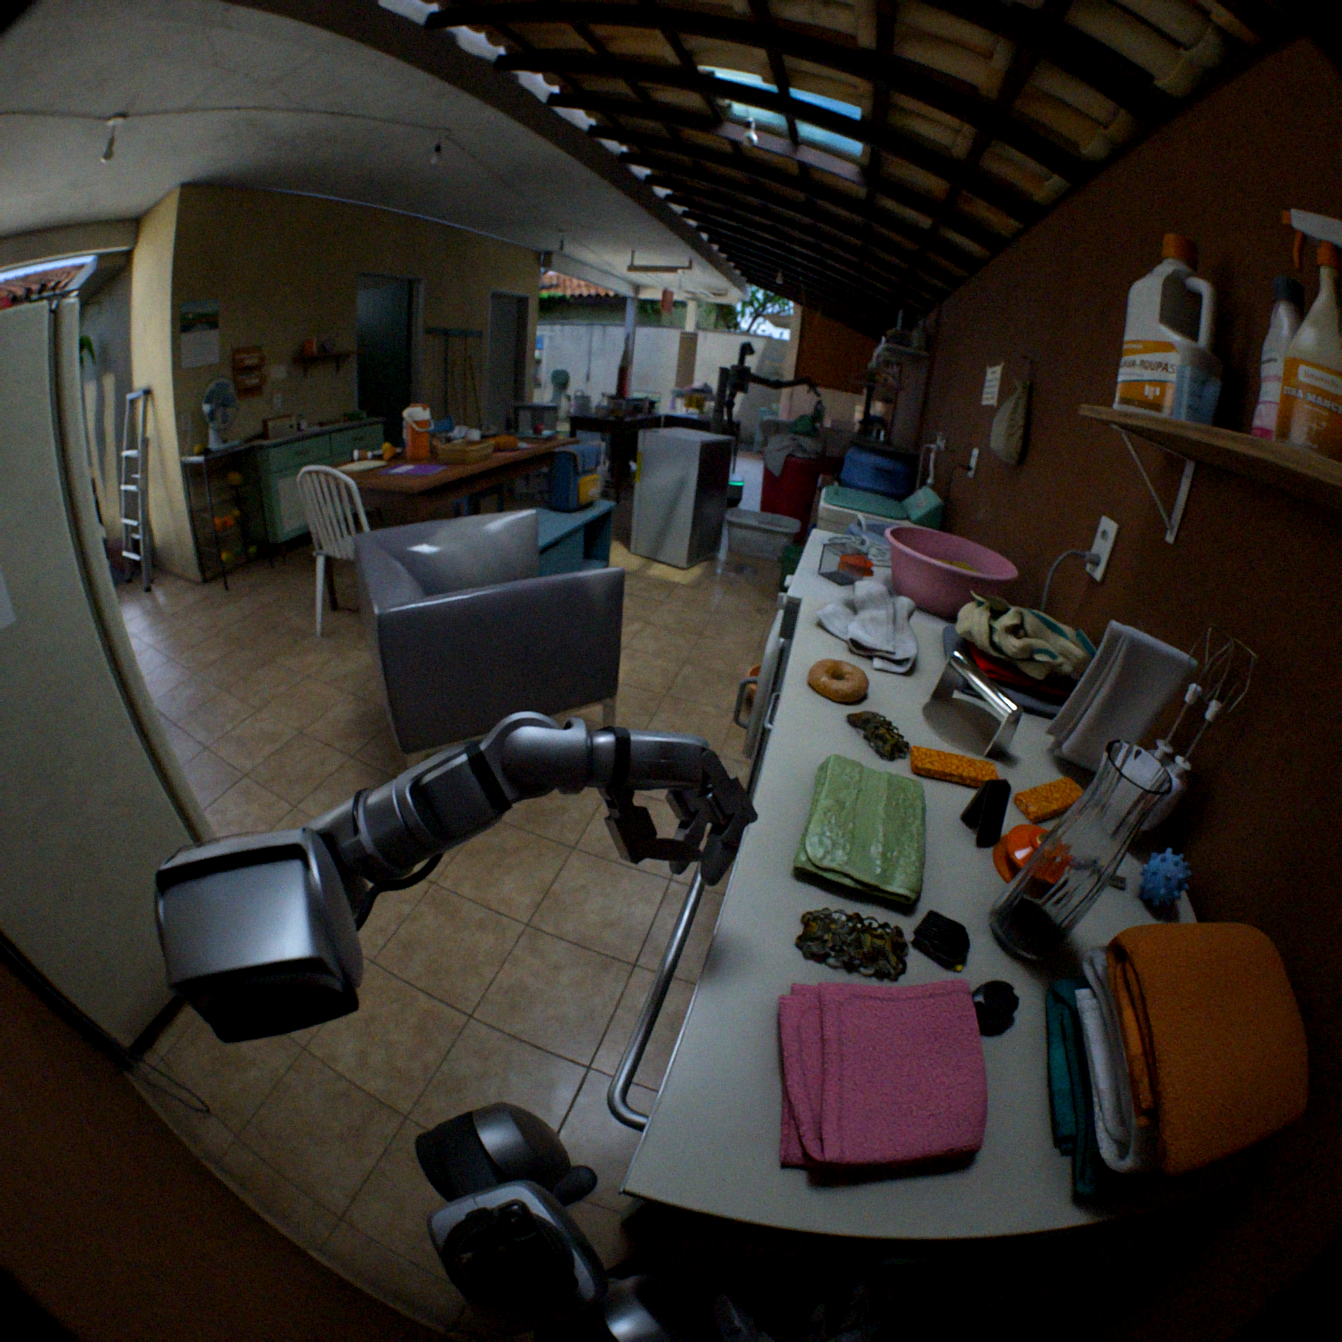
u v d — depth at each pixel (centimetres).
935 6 46.0
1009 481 142.5
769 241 400.3
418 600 124.2
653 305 995.7
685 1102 28.2
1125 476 74.4
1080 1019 27.0
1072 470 98.3
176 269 187.5
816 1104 26.7
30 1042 26.9
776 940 40.3
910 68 84.9
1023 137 82.4
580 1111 87.6
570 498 286.0
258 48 72.0
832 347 732.0
